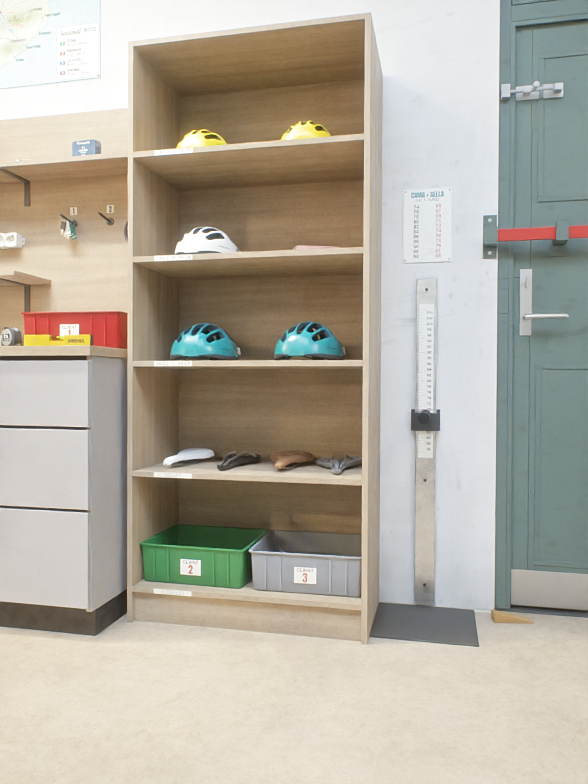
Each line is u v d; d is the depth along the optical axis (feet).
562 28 7.345
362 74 7.575
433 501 7.536
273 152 6.805
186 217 8.202
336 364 6.516
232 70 7.494
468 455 7.513
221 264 7.103
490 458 7.460
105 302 8.449
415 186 7.611
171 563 7.123
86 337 6.766
